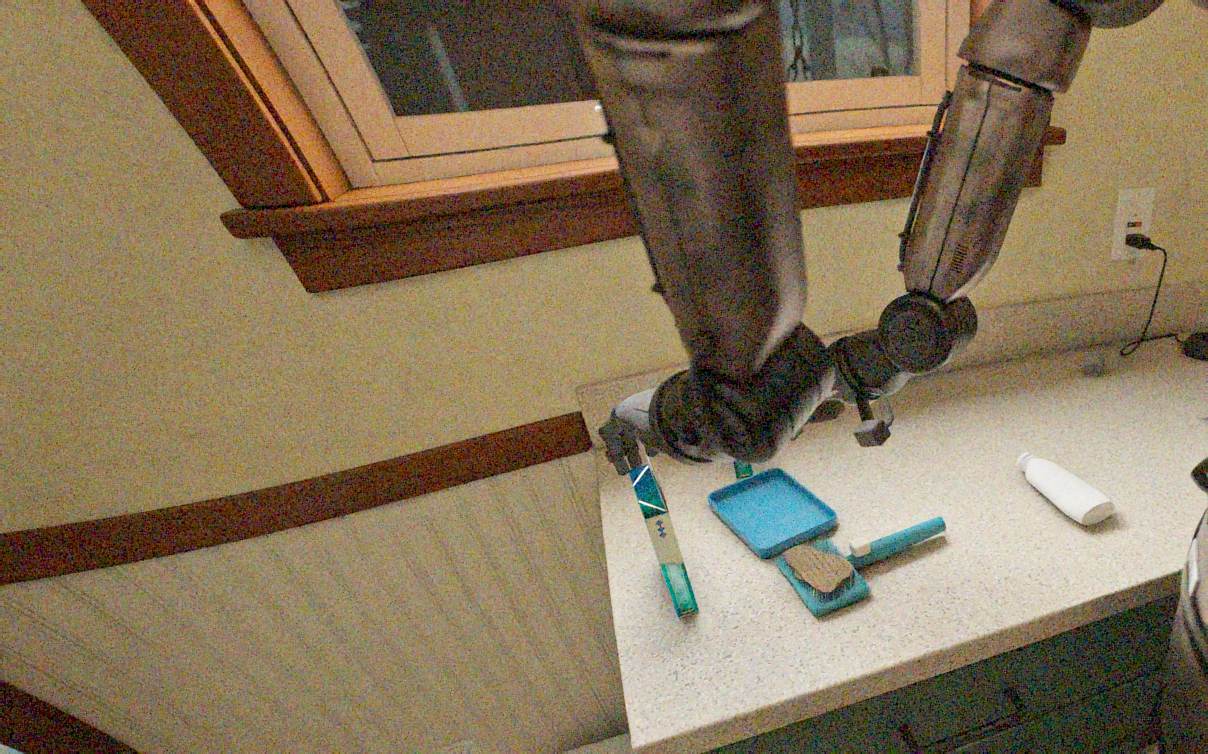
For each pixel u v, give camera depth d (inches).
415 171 28.23
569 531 38.95
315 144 25.23
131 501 28.59
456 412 32.11
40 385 25.35
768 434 14.36
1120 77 34.34
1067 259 40.61
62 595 29.91
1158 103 36.07
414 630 38.44
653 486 24.13
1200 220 42.30
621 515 31.03
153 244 24.02
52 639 30.90
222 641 33.94
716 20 7.52
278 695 37.17
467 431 32.92
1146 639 30.41
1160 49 34.11
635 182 10.13
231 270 25.17
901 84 34.27
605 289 31.57
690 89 8.29
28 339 24.51
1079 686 30.58
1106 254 41.40
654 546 23.42
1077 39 15.79
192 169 23.24
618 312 32.53
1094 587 26.67
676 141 9.04
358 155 27.15
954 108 17.56
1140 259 42.57
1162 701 19.98
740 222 10.27
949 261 19.92
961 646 24.68
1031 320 41.60
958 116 17.55
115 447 27.23
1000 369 41.88
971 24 33.02
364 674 38.74
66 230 23.19
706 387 13.85
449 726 43.82
